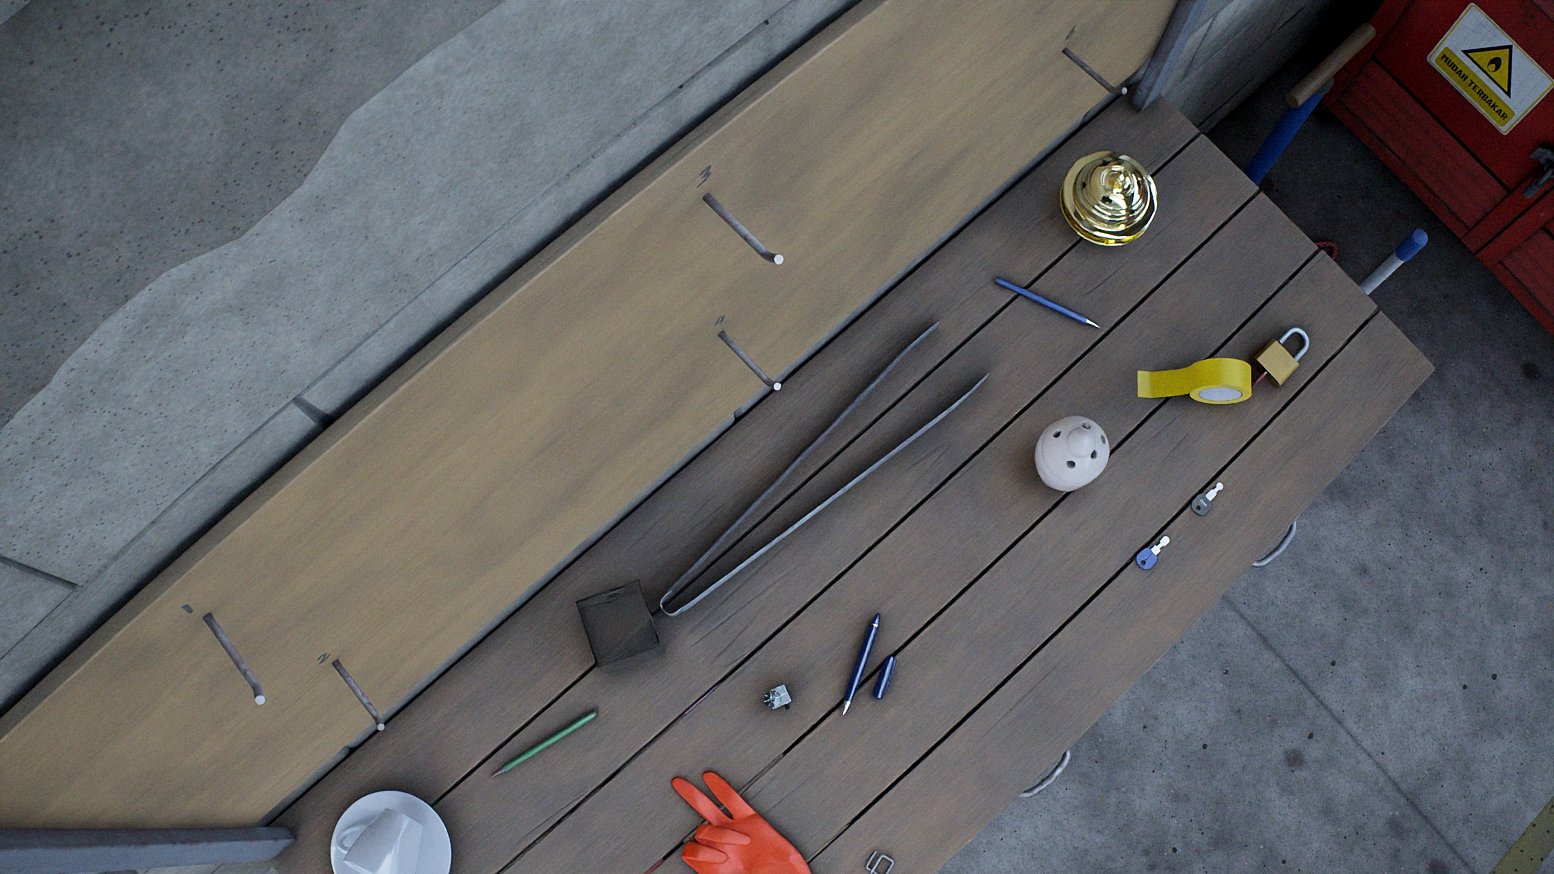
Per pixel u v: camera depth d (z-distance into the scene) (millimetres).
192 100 546
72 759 928
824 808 1558
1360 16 2731
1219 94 2398
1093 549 1633
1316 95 2110
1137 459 1661
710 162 952
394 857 1472
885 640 1608
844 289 1484
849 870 1539
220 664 1007
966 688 1592
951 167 1408
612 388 1184
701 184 970
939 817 1553
